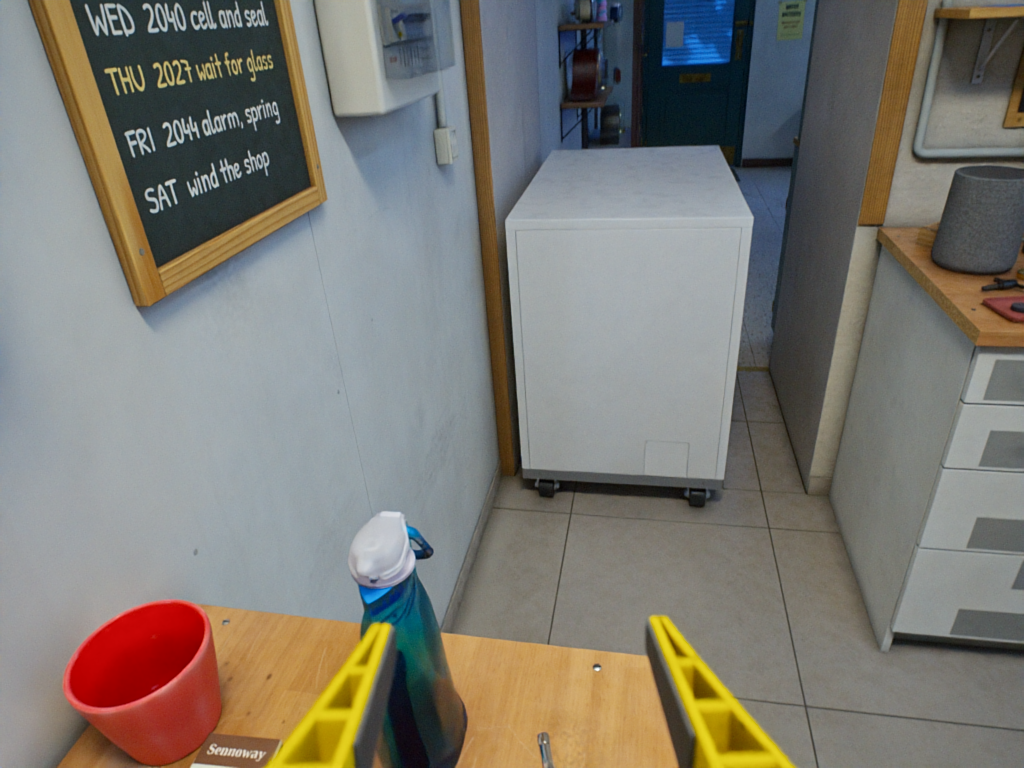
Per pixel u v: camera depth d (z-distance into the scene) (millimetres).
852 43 1788
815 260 2118
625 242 1705
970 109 1532
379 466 1238
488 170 1805
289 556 929
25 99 509
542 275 1789
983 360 1189
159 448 669
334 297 1034
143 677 582
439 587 1643
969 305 1243
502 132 1915
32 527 530
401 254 1307
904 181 1633
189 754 549
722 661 1607
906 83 1524
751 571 1854
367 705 126
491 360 2096
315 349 981
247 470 822
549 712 563
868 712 1466
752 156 6220
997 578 1410
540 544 2004
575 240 1726
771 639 1653
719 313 1752
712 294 1731
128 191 593
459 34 1632
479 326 1940
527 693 581
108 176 570
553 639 1697
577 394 1951
